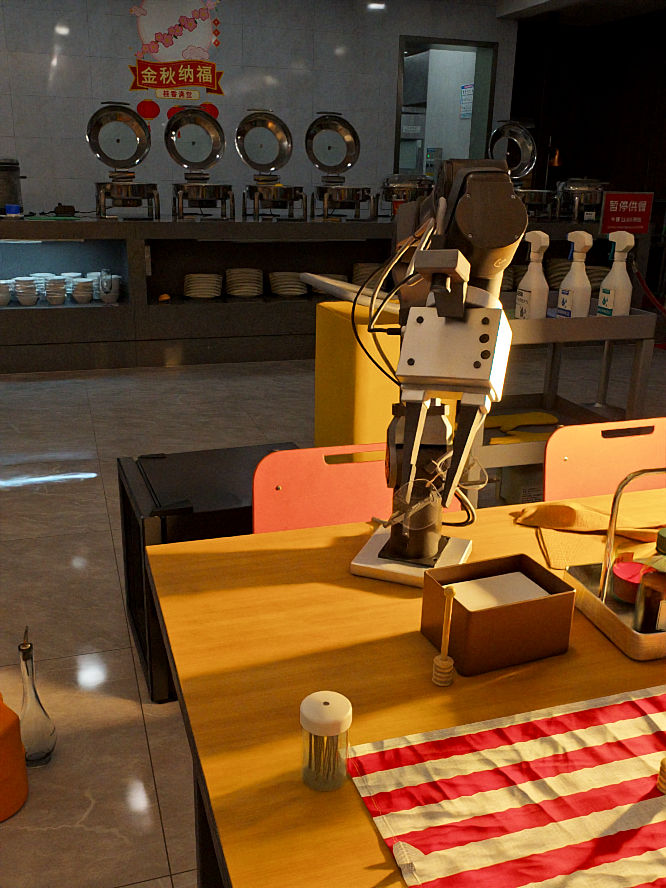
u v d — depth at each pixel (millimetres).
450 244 686
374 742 758
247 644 911
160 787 1745
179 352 5385
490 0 7155
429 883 609
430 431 1047
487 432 2444
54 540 2873
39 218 5067
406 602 1008
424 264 649
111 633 2313
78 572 2653
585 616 986
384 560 1076
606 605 1004
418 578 1039
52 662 2172
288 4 6663
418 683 849
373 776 716
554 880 615
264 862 625
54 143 6452
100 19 6285
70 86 6363
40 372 5149
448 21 7100
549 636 889
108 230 5015
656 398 4921
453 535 1197
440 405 1045
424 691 836
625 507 1314
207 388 4891
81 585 2572
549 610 876
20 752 1652
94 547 2829
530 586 929
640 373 2236
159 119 6633
